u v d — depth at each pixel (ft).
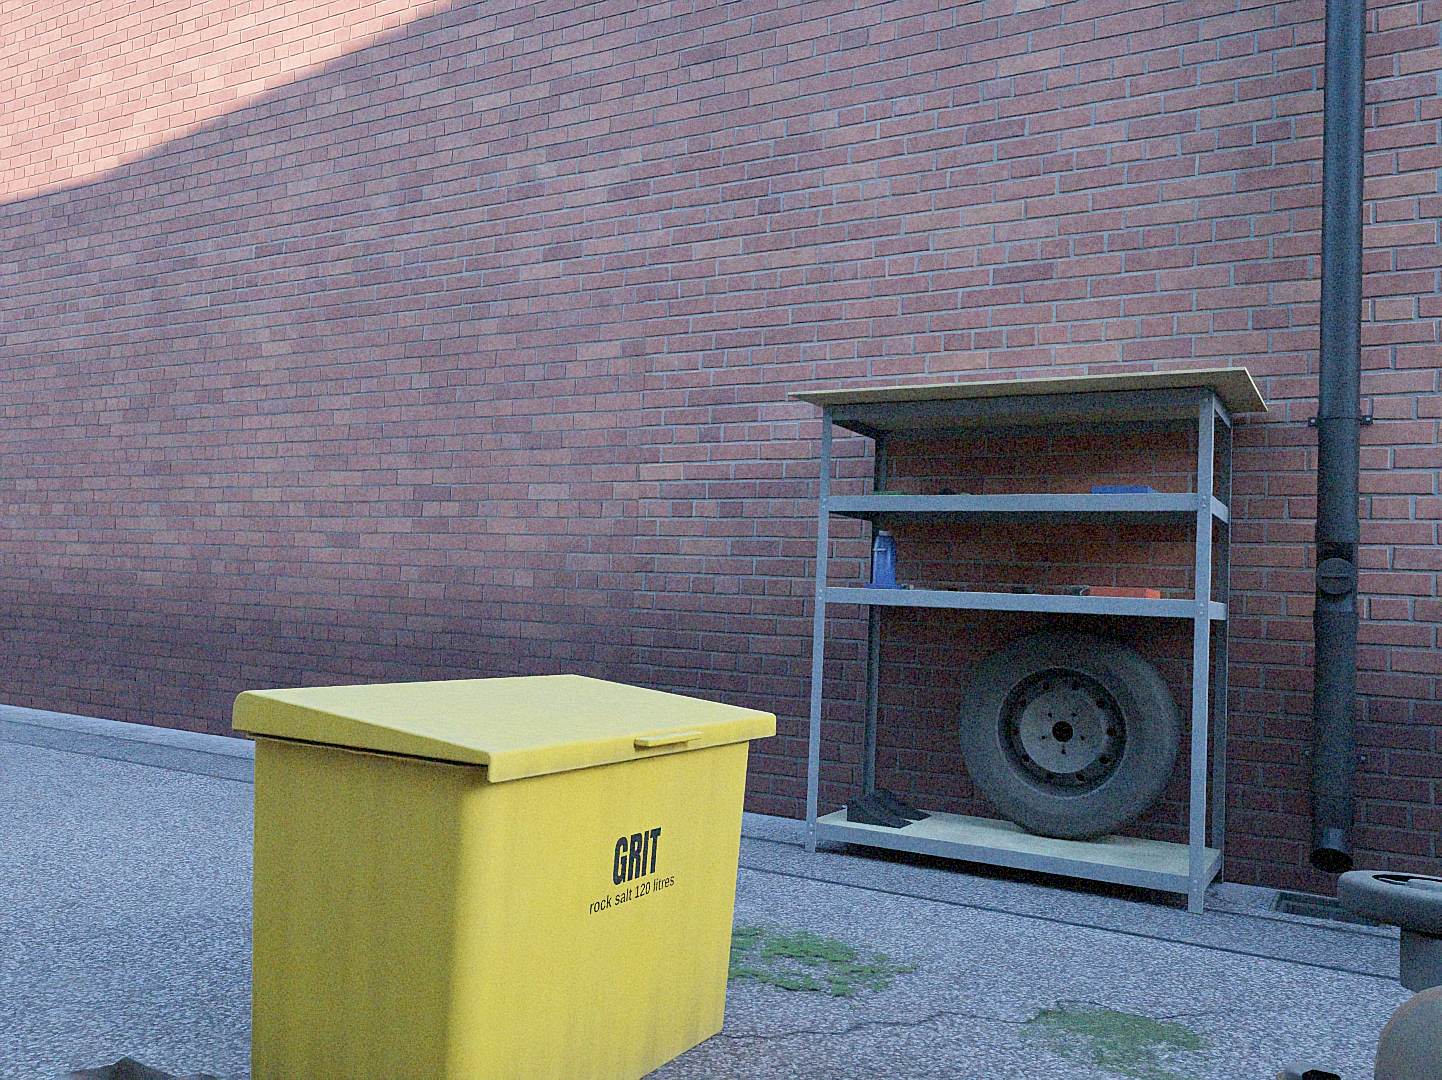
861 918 9.842
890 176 14.265
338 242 19.001
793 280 14.816
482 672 16.887
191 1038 6.623
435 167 18.061
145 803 13.454
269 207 19.905
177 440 20.695
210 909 9.238
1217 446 12.203
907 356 13.997
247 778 15.482
